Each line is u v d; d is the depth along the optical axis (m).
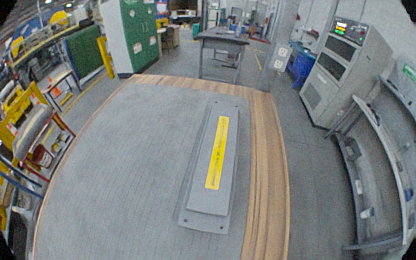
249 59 3.417
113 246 0.168
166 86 0.555
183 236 0.216
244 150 0.369
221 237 0.220
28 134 0.446
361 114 1.048
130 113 0.434
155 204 0.256
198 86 0.575
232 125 0.338
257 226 0.239
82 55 1.797
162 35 3.338
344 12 0.915
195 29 4.270
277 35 0.384
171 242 0.205
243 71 2.757
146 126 0.401
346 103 1.216
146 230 0.213
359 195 0.786
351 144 1.240
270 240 0.214
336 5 1.015
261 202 0.278
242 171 0.327
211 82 0.605
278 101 2.108
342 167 1.278
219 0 9.863
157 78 0.613
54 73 3.595
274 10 5.320
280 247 0.198
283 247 0.197
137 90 0.531
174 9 7.479
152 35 2.271
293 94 2.364
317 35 2.048
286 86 2.555
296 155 1.406
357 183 0.863
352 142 1.223
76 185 0.236
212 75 2.483
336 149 1.496
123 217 0.221
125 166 0.306
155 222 0.229
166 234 0.215
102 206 0.224
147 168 0.312
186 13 9.171
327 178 1.185
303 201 1.031
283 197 0.284
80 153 0.304
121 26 1.425
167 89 0.540
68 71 1.592
